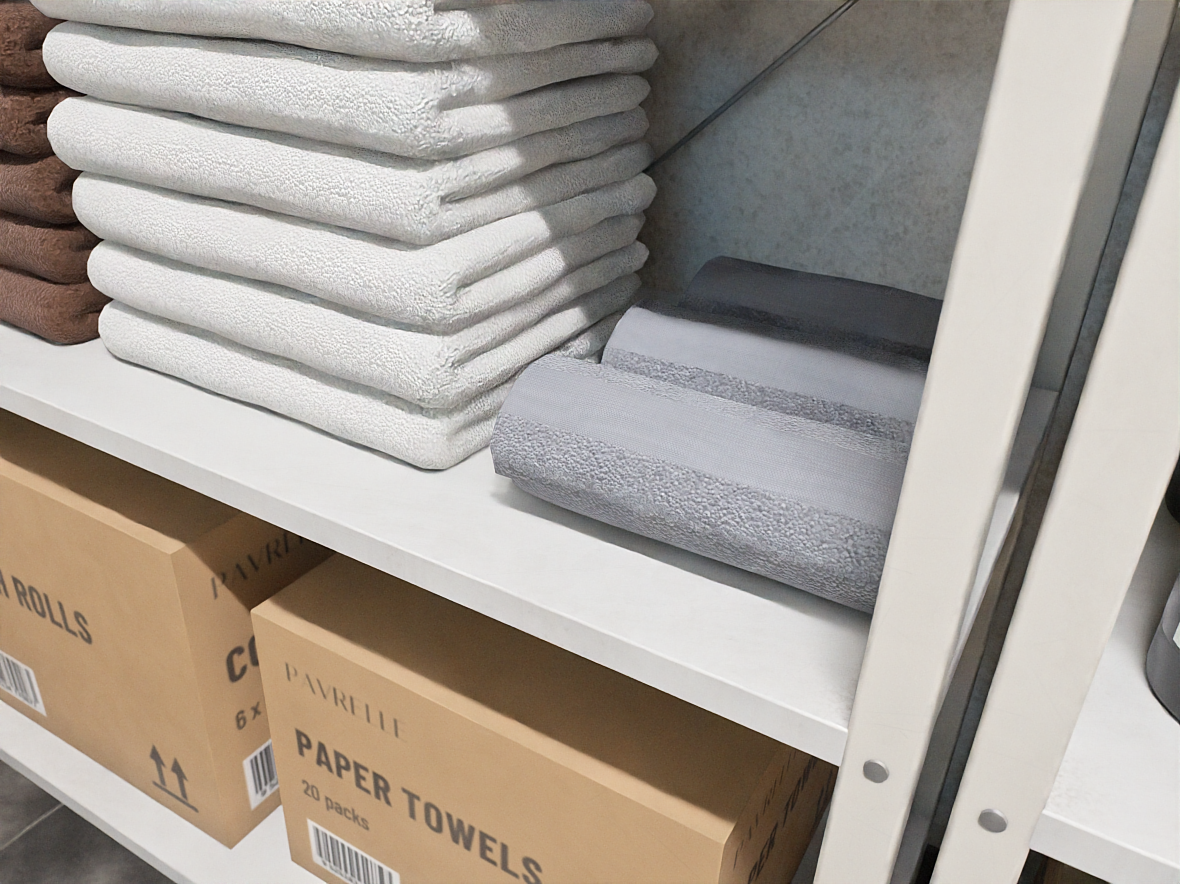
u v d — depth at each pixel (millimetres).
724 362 519
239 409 590
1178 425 265
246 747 782
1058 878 580
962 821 355
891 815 371
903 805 367
